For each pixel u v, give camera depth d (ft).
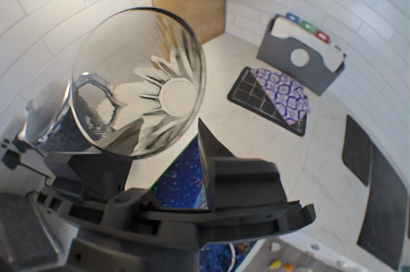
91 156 0.213
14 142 0.510
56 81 0.552
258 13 1.607
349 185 1.145
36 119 0.429
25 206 0.608
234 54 1.886
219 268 0.830
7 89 0.369
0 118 0.377
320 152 1.304
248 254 0.889
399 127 1.034
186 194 1.075
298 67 1.578
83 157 0.194
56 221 0.799
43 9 0.327
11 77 0.367
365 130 1.525
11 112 0.458
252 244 0.924
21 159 0.647
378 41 0.738
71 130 0.581
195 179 1.131
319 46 1.233
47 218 0.782
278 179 0.182
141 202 0.170
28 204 0.663
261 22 1.700
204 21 1.650
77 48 0.765
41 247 0.476
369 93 1.253
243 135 1.329
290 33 1.351
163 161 1.178
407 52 0.492
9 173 0.527
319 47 1.242
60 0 0.385
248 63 1.815
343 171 1.218
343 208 1.036
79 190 0.181
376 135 1.482
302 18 1.282
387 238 0.754
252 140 1.313
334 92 1.720
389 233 0.780
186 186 1.102
